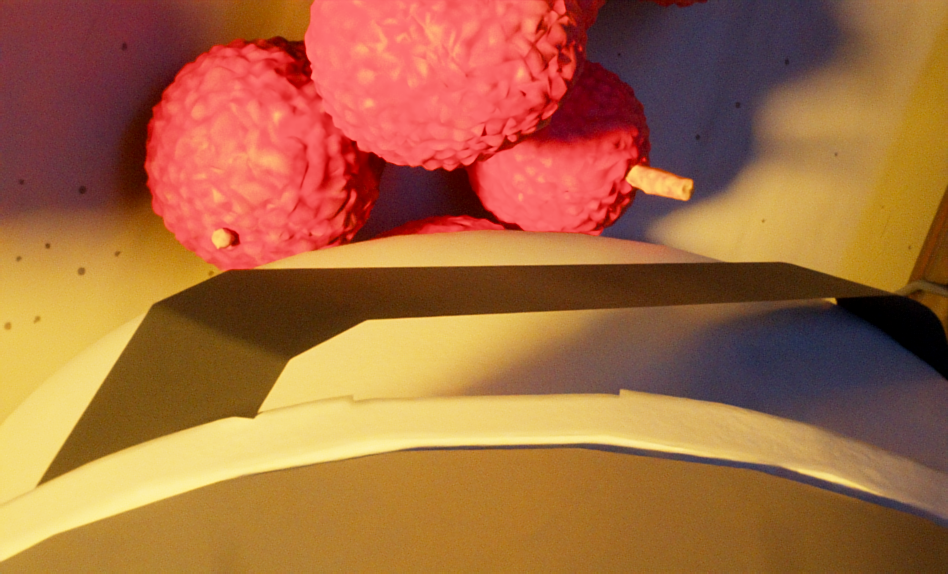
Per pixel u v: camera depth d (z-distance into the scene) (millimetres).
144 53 255
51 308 255
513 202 271
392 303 75
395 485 61
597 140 267
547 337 99
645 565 57
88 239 256
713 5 311
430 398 67
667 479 62
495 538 58
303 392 95
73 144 252
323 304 72
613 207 274
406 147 227
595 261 110
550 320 101
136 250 260
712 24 312
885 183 344
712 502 61
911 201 349
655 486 61
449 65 217
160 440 68
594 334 100
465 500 60
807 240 335
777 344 104
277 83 237
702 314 104
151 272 262
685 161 315
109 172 255
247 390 68
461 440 64
